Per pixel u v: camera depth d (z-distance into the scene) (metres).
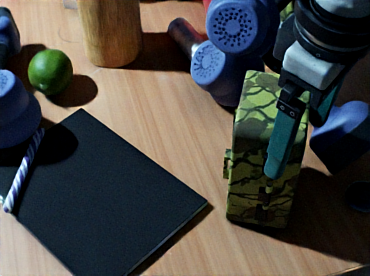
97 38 0.772
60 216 0.620
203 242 0.607
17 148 0.704
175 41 0.826
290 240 0.608
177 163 0.685
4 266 0.585
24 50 0.844
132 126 0.729
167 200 0.635
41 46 0.850
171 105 0.756
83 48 0.845
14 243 0.606
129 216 0.620
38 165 0.672
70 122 0.722
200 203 0.632
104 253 0.587
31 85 0.788
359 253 0.594
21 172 0.650
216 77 0.684
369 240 0.605
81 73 0.804
